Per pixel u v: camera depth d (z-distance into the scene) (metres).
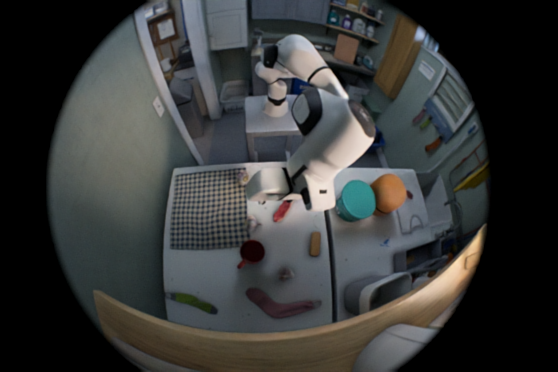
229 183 0.726
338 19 1.137
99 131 0.331
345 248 0.614
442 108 0.750
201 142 2.048
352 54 1.394
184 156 1.137
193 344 0.137
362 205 0.581
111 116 0.379
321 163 0.275
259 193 0.340
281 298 0.540
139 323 0.135
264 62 0.497
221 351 0.137
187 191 0.707
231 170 0.751
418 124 1.169
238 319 0.498
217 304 0.520
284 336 0.156
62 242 0.147
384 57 1.202
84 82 0.174
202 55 1.283
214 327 0.474
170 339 0.134
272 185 0.339
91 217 0.306
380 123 1.873
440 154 0.930
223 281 0.561
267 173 0.348
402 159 1.543
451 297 0.128
